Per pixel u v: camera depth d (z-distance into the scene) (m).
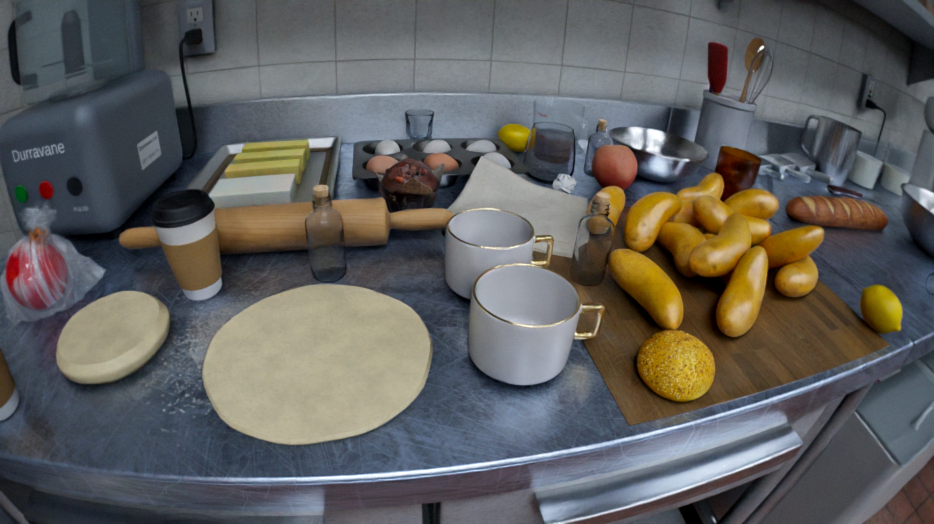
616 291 0.487
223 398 0.323
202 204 0.392
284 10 0.745
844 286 0.520
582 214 0.646
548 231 0.590
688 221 0.591
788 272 0.469
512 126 0.853
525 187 0.685
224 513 0.303
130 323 0.358
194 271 0.409
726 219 0.500
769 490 0.616
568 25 0.853
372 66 0.836
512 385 0.367
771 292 0.497
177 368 0.351
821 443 0.591
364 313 0.427
